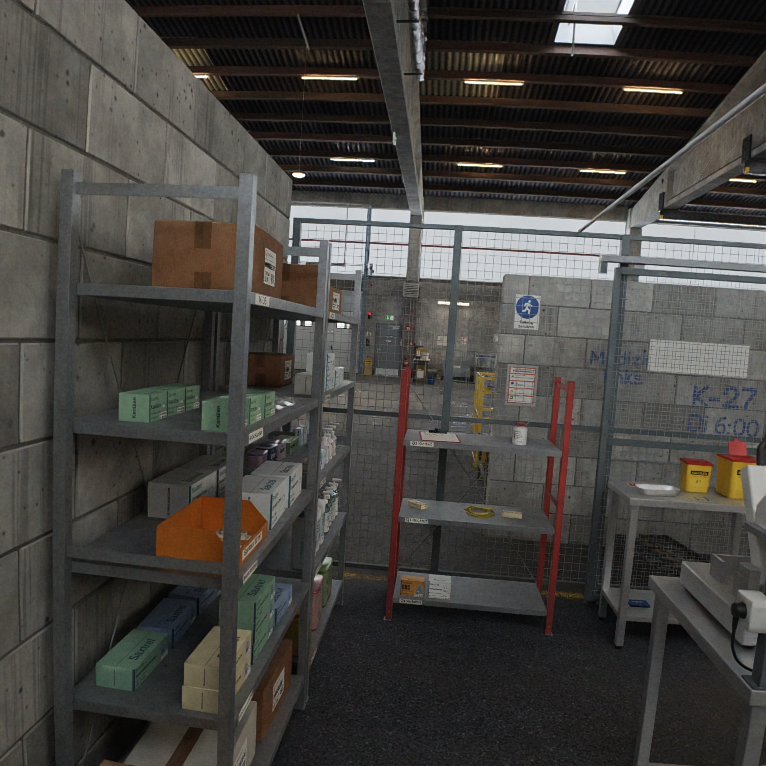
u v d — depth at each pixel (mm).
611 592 3636
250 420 1730
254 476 2219
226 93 18211
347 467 3644
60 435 1565
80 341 1742
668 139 19042
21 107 1402
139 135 1970
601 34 14675
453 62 16132
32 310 1510
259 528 1944
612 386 3826
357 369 25826
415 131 18952
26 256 1471
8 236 1401
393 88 12093
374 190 25026
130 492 2104
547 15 13737
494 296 25167
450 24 14558
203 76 17025
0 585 1449
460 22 14500
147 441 2196
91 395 1809
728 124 16133
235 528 1540
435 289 25358
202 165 2505
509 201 24874
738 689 1417
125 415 1651
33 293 1509
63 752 1634
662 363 3814
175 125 2228
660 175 20947
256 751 2112
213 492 2256
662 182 20784
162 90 2100
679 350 3823
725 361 3802
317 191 25531
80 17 1592
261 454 2743
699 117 17141
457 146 20774
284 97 18049
